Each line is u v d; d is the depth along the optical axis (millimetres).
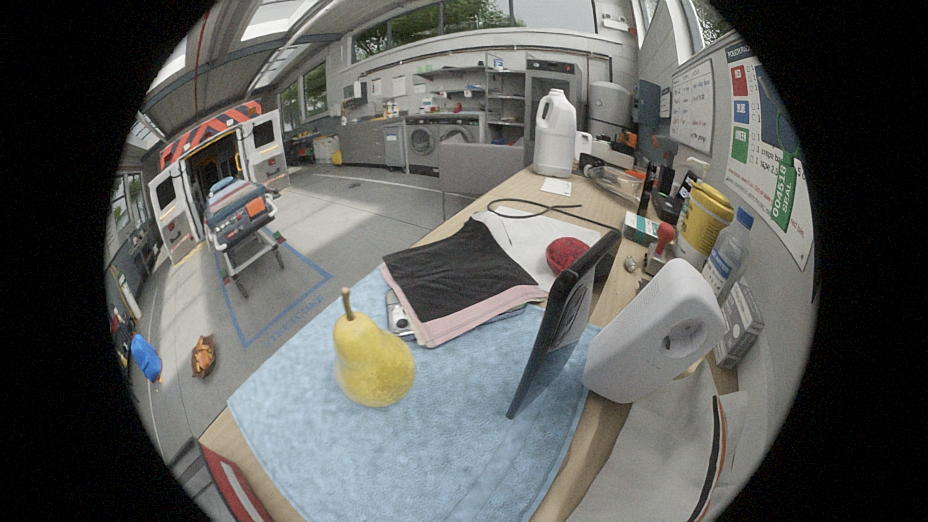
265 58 2505
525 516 99
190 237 2172
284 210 2852
